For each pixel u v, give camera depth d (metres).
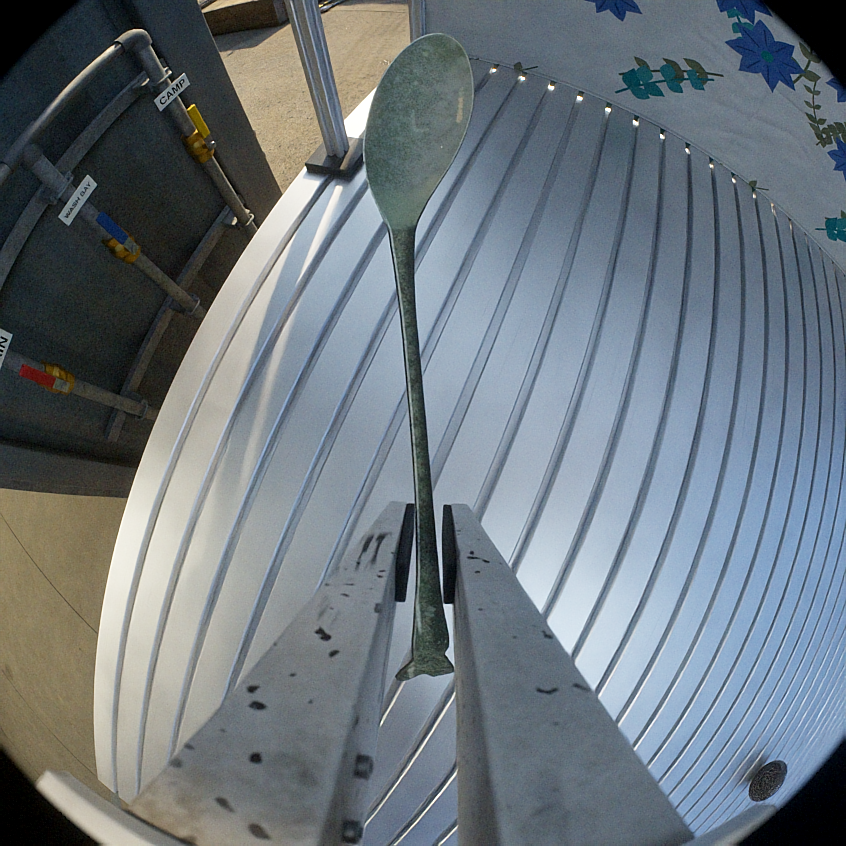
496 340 0.349
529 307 0.355
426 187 0.101
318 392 0.345
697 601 0.297
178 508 0.328
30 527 1.094
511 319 0.353
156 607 0.308
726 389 0.336
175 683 0.292
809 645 0.265
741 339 0.353
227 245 1.053
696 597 0.298
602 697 0.283
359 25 1.638
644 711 0.275
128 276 0.737
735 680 0.271
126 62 0.378
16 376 0.497
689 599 0.298
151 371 1.001
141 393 0.970
